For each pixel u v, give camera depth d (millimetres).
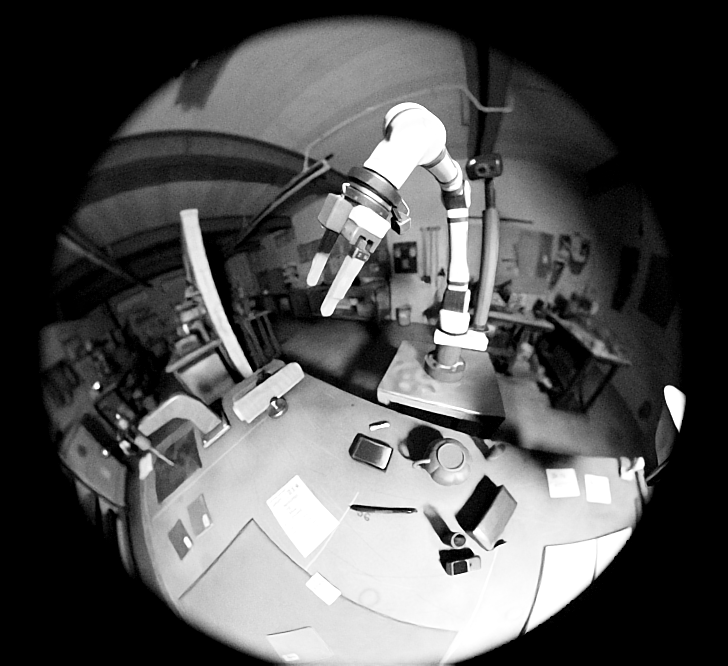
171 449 268
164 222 1031
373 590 81
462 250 317
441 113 525
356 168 101
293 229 3472
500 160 155
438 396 467
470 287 1410
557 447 599
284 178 1590
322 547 152
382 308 3393
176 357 1012
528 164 717
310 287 3641
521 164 783
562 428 692
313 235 3324
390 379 573
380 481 266
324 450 342
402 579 94
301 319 4245
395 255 2641
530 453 217
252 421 422
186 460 256
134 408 957
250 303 1747
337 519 201
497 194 1265
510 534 101
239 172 1067
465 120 524
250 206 2076
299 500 232
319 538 166
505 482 192
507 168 947
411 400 493
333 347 2570
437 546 134
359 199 119
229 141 518
